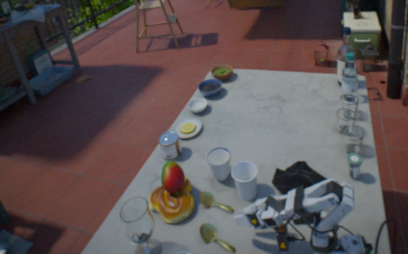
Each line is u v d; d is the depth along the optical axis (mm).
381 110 2329
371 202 877
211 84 1529
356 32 2952
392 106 2353
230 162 1011
